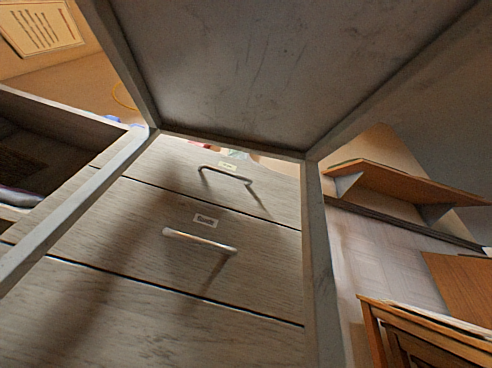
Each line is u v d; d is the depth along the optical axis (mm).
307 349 158
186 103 297
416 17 131
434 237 916
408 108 1738
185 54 213
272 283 277
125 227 277
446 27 132
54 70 1057
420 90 156
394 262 768
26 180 590
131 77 244
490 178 2306
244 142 345
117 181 323
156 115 341
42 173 619
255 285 269
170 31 192
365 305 562
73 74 1078
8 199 299
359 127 213
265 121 284
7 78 914
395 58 158
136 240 269
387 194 1050
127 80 251
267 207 368
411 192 955
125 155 300
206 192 355
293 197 405
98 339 196
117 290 226
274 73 203
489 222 3382
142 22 191
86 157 702
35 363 176
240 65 206
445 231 984
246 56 194
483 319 593
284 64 191
